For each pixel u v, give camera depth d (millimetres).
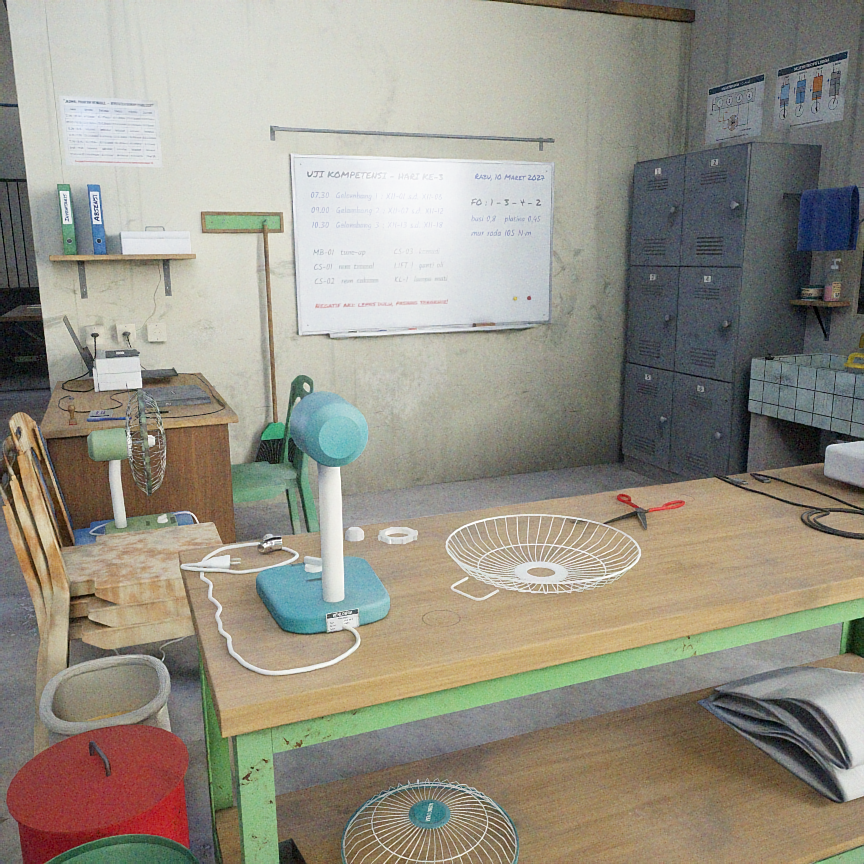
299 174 4041
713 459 4197
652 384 4616
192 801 1984
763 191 3860
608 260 4808
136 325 3918
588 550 1514
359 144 4137
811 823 1593
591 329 4860
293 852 1515
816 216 3657
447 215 4368
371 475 4525
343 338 4309
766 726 1868
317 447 1113
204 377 3805
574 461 5003
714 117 4591
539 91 4438
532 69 4398
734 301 3954
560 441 4937
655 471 4693
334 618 1193
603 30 4504
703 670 2572
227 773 1646
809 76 3964
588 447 5021
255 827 1069
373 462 4513
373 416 4459
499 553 1504
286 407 4270
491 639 1170
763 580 1367
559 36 4417
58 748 1517
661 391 4546
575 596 1312
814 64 3930
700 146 4721
